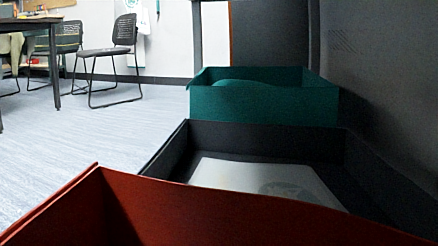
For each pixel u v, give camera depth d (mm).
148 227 241
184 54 2434
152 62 2614
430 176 384
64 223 203
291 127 496
